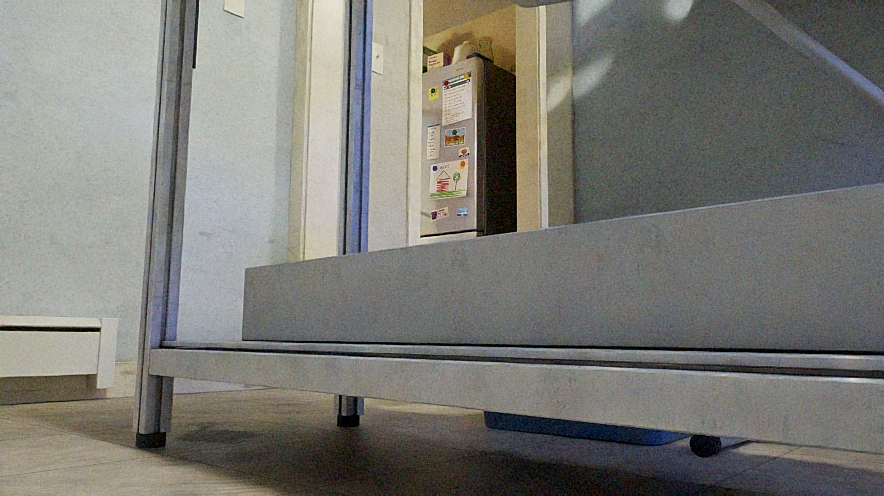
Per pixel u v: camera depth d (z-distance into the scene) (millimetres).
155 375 985
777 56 1311
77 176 1742
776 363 392
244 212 2105
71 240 1719
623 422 437
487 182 3905
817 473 839
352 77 1296
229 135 2088
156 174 1026
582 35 1597
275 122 2222
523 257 600
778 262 447
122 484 740
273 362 743
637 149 1476
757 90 1328
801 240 439
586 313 548
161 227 1010
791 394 368
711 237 481
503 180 4028
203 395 1849
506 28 4791
